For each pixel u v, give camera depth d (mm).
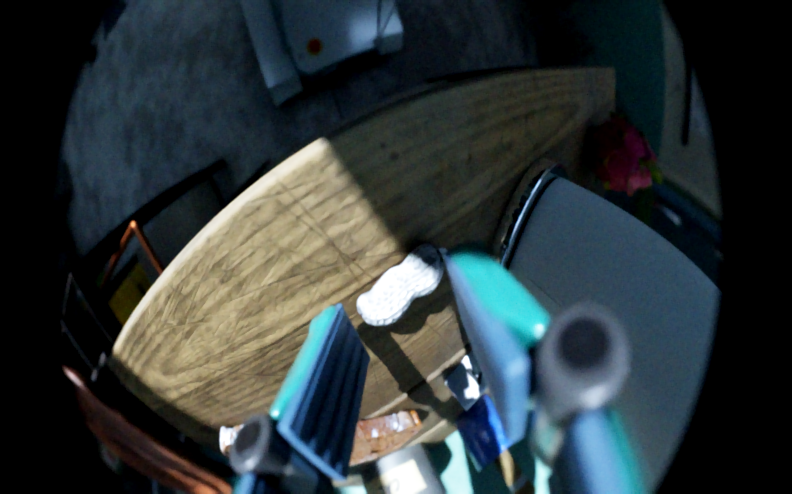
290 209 65
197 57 387
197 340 63
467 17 724
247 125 593
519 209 103
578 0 500
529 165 109
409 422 149
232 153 602
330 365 51
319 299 83
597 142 132
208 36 376
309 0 364
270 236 65
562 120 112
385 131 68
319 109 689
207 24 351
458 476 272
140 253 362
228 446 76
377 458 212
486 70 484
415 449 236
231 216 56
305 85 632
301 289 77
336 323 63
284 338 82
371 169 72
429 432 243
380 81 734
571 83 103
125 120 267
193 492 156
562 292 78
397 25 534
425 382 155
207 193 457
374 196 76
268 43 413
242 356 76
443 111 74
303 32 401
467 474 268
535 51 948
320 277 79
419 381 148
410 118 70
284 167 62
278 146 677
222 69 463
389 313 80
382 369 120
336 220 73
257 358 80
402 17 645
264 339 78
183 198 417
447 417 241
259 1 337
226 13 373
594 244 67
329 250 76
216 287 61
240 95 538
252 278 67
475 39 789
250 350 77
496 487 223
